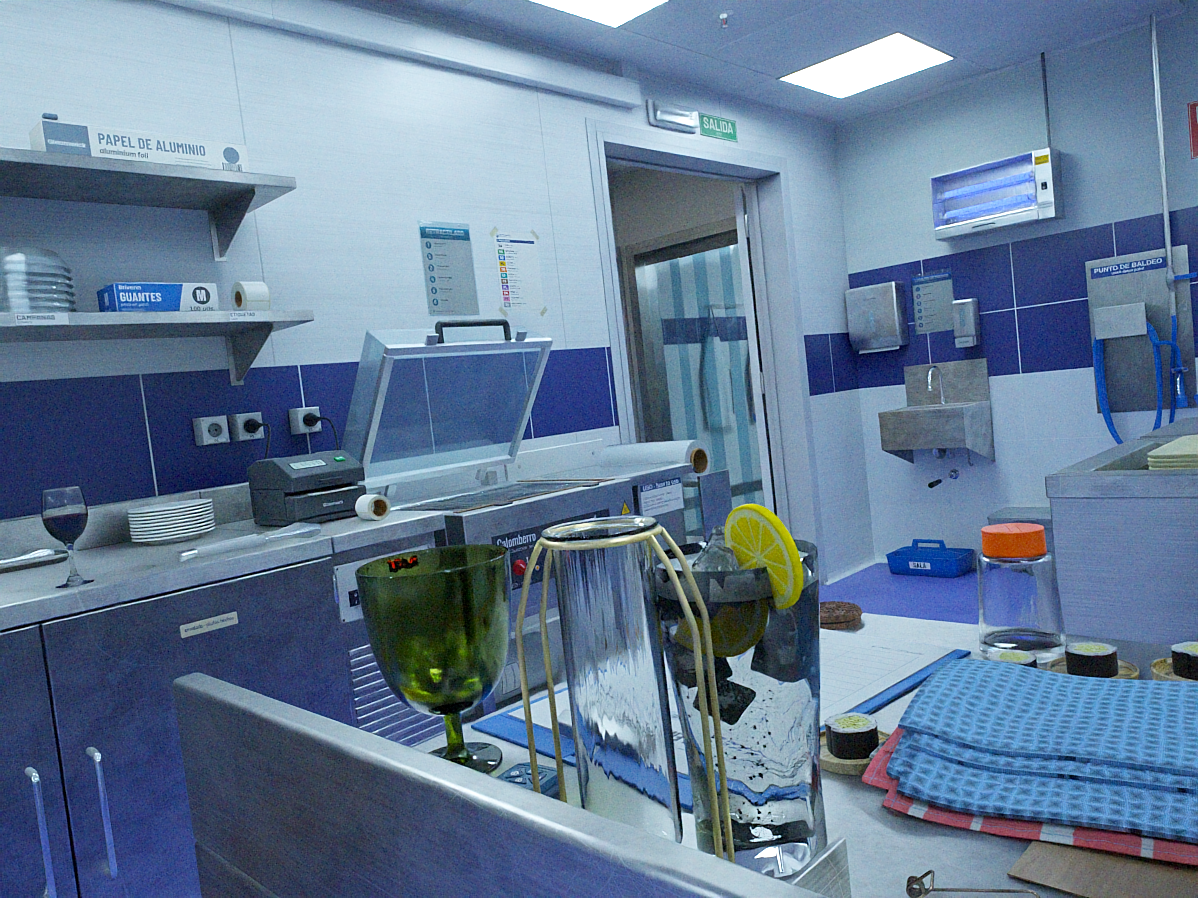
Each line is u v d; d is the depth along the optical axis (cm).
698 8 325.1
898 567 472.4
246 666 177.6
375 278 285.2
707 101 415.6
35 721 151.6
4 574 189.8
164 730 166.2
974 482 468.0
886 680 66.3
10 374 213.2
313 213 270.8
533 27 325.2
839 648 75.0
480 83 319.2
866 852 44.1
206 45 249.8
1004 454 455.7
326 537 191.1
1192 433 202.0
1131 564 155.2
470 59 310.0
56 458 219.4
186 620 169.7
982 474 464.6
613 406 362.0
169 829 166.2
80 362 224.0
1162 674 60.3
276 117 263.6
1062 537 162.5
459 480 305.6
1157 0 370.6
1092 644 63.9
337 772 39.6
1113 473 156.7
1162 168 389.6
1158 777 44.2
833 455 484.7
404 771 35.7
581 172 354.1
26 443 215.0
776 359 470.3
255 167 258.4
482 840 32.3
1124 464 178.4
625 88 367.3
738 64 387.6
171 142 221.5
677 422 660.0
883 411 467.0
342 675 192.3
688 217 577.0
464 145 313.0
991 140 442.3
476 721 68.5
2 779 148.0
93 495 224.8
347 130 280.2
